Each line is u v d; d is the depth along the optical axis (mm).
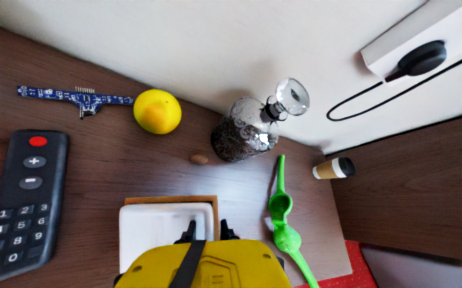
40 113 241
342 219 592
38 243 192
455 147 430
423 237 438
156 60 298
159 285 84
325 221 502
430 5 217
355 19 236
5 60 244
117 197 252
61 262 206
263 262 102
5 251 181
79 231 221
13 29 269
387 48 241
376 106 335
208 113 401
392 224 486
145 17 237
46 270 200
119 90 307
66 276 205
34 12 245
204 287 83
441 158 442
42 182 206
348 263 490
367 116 445
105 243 229
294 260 391
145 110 246
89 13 238
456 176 419
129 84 320
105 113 282
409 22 229
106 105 287
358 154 595
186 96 383
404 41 227
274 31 249
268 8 223
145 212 200
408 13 234
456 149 428
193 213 198
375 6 224
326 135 546
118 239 237
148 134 307
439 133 455
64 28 259
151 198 195
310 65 301
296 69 309
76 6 232
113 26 250
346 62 296
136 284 86
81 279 210
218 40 262
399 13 233
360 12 229
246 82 340
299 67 305
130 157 279
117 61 304
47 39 277
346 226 578
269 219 392
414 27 223
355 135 543
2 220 186
